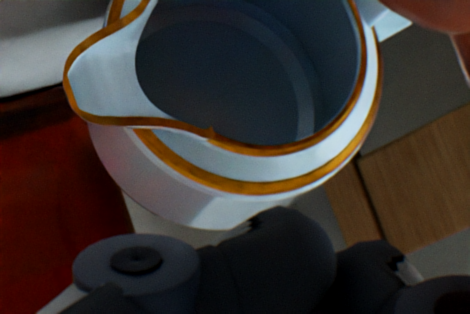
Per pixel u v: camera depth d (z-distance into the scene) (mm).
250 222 123
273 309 113
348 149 247
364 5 260
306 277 115
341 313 122
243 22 319
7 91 359
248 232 117
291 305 114
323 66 302
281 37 316
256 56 315
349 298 122
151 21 315
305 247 116
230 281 111
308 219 121
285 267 114
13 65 334
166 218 280
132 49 249
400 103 849
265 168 238
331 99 297
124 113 236
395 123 851
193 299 109
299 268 115
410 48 846
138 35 251
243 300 111
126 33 247
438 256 806
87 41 239
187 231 786
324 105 303
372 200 707
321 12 290
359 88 246
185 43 314
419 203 681
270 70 314
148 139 242
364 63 249
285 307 114
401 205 690
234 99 308
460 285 115
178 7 317
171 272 109
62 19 309
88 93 237
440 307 110
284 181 240
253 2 314
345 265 127
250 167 238
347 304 122
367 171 712
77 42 334
